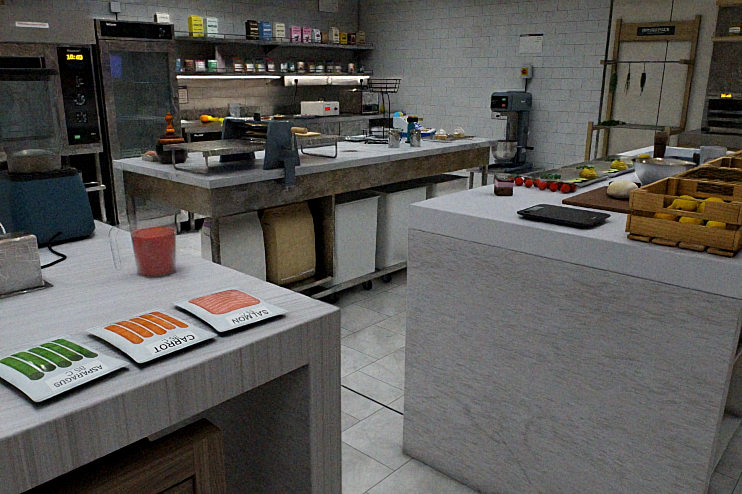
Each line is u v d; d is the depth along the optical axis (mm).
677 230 1418
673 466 1501
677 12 4817
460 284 1836
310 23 6548
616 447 1596
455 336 1891
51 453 713
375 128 4249
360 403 2493
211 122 5415
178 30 5433
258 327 968
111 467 841
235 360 897
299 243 3221
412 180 4192
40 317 1002
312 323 1006
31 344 901
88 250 1386
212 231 2688
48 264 1266
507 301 1734
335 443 1115
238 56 5955
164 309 1040
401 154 3495
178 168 2805
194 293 1117
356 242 3573
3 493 680
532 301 1678
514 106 5508
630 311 1495
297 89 6595
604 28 5226
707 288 1362
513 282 1707
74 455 735
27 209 1366
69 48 4126
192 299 1050
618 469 1605
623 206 1825
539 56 5677
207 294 1083
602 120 5403
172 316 967
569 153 5676
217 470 941
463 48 6209
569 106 5582
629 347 1516
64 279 1189
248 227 2995
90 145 4367
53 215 1409
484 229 1736
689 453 1467
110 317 1004
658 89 5034
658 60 4987
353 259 3586
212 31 5450
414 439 2112
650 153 3338
